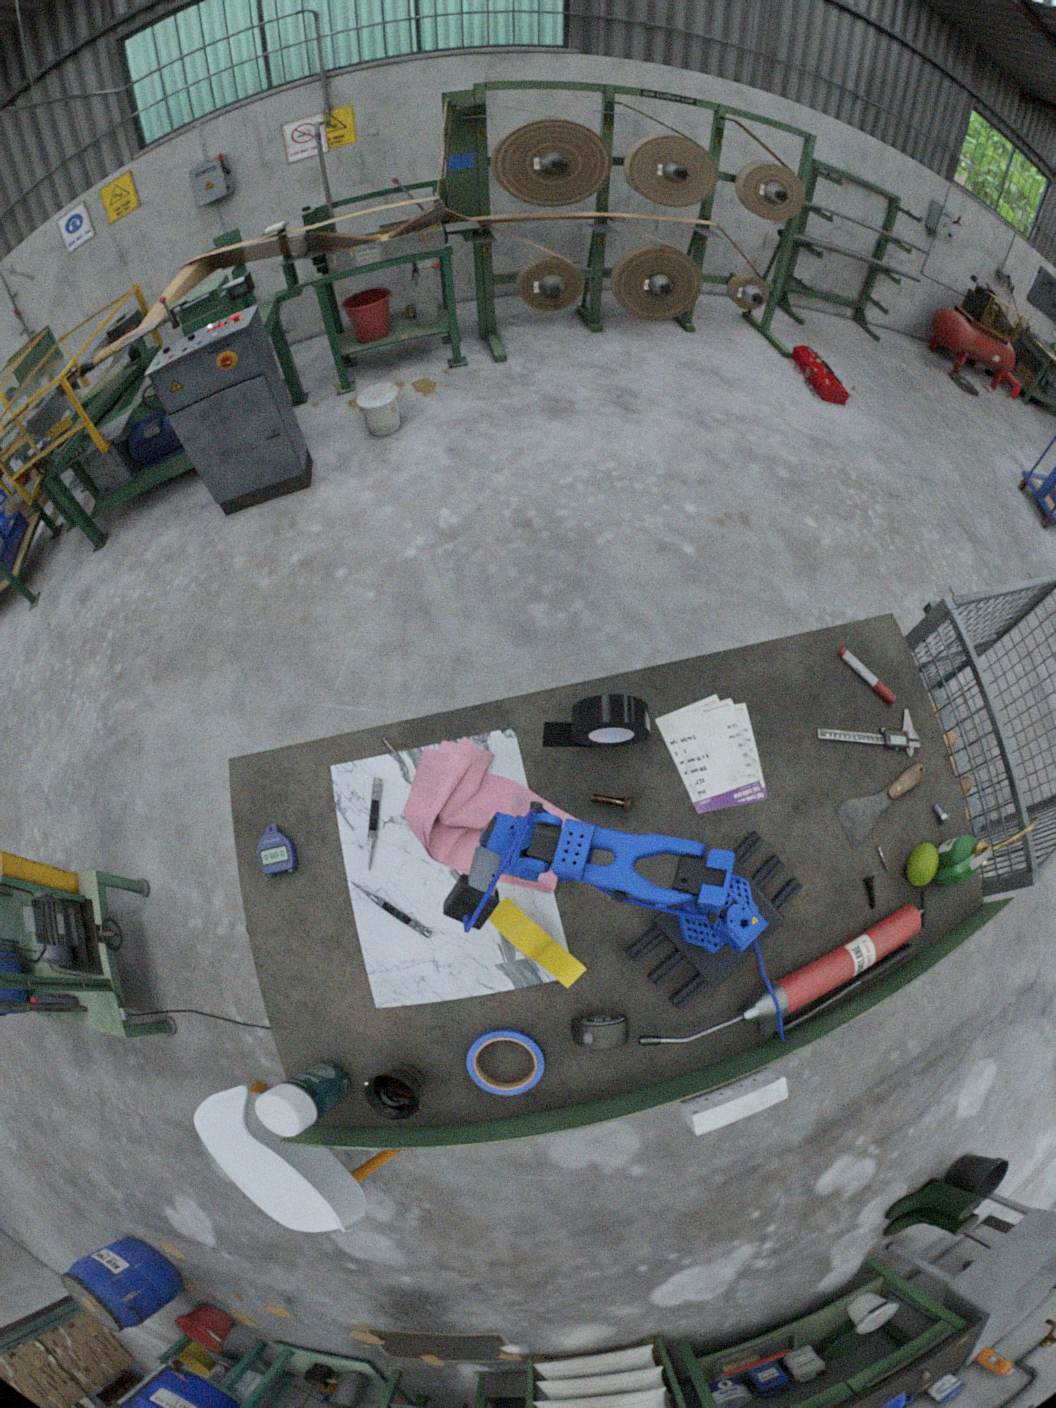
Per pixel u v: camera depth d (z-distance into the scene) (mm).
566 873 462
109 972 1015
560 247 2485
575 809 726
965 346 2587
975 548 2047
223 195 1352
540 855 475
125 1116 974
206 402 1462
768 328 2657
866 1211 839
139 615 1850
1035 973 1180
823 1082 1171
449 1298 779
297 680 1728
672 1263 865
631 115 1496
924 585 1921
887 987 553
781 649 822
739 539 1966
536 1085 570
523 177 1496
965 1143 877
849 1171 969
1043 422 3021
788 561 1932
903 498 2138
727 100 1287
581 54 1032
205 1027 1231
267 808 718
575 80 1233
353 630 1801
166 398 1365
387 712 1685
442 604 1838
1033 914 1300
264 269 2046
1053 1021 1035
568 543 1940
